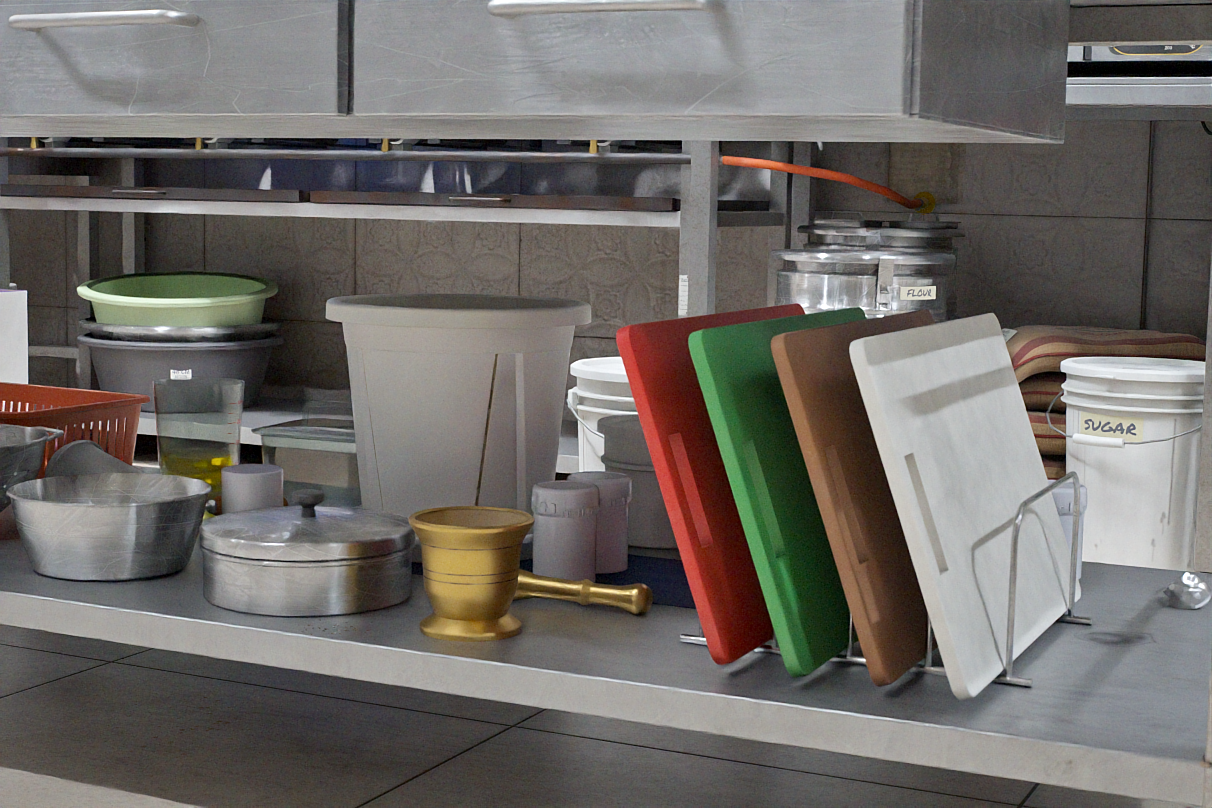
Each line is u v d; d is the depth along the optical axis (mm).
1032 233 3739
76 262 4848
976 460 1665
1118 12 2005
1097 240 3686
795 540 1591
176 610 1773
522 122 1620
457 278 4363
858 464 1586
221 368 4214
